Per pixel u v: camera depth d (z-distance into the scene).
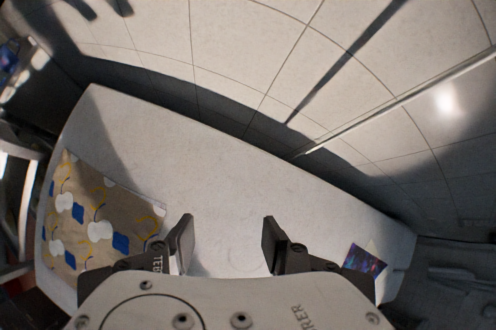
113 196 0.208
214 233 0.247
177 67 0.249
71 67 0.284
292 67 0.182
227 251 0.248
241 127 0.422
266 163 0.285
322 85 0.190
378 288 0.329
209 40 0.173
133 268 0.054
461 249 0.539
